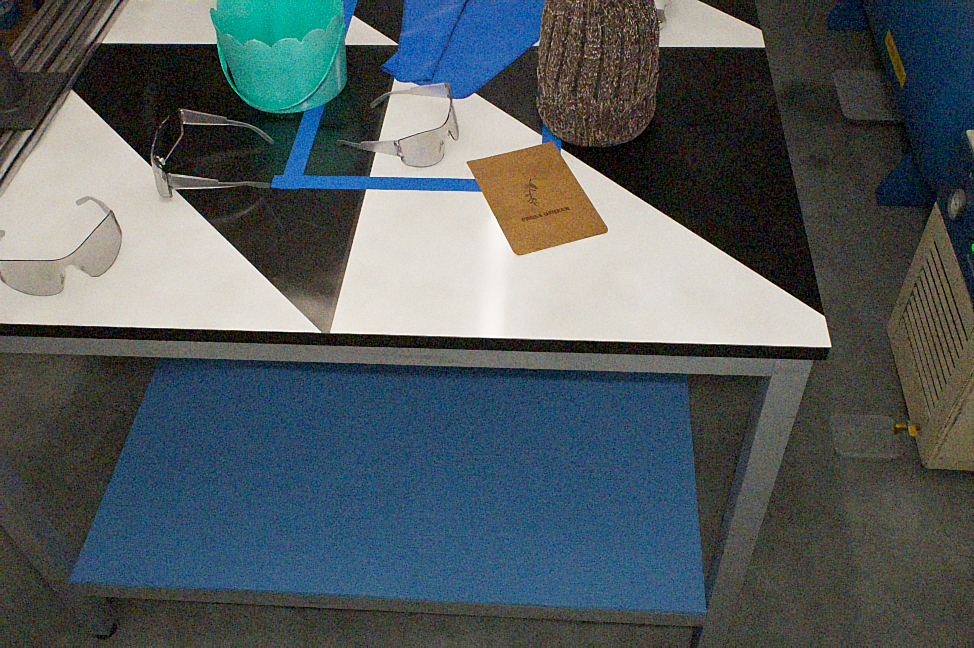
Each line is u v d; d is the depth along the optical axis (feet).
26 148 4.433
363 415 6.124
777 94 9.680
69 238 4.046
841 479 6.568
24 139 4.415
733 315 3.612
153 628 6.004
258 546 5.506
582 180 4.188
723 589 4.940
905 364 6.860
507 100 4.621
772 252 3.838
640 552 5.394
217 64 4.931
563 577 5.306
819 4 10.842
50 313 3.747
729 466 6.671
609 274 3.785
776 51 10.217
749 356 3.557
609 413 6.065
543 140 4.394
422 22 5.126
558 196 4.114
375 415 6.120
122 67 4.944
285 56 4.358
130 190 4.252
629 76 4.076
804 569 6.121
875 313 7.601
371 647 5.869
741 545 4.609
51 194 4.252
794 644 5.788
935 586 6.011
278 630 5.966
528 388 6.226
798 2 10.888
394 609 5.374
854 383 7.130
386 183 4.220
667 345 3.544
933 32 7.417
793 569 6.124
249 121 4.578
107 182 4.297
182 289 3.812
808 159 8.952
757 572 6.118
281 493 5.745
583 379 6.261
